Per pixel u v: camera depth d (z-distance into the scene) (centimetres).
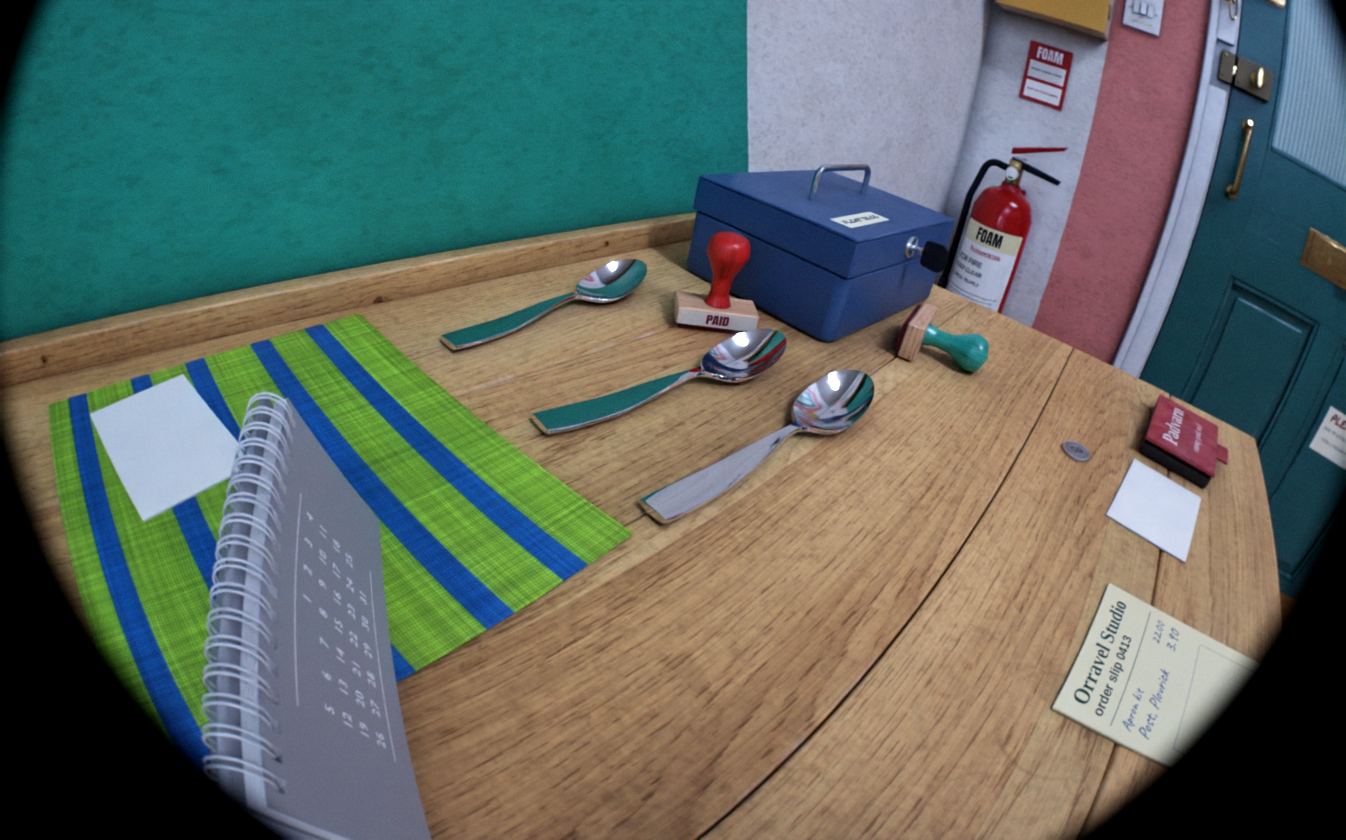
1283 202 79.5
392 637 18.2
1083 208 112.2
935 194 124.9
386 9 35.4
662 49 55.1
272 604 11.6
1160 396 44.5
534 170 50.2
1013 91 118.2
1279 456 82.4
